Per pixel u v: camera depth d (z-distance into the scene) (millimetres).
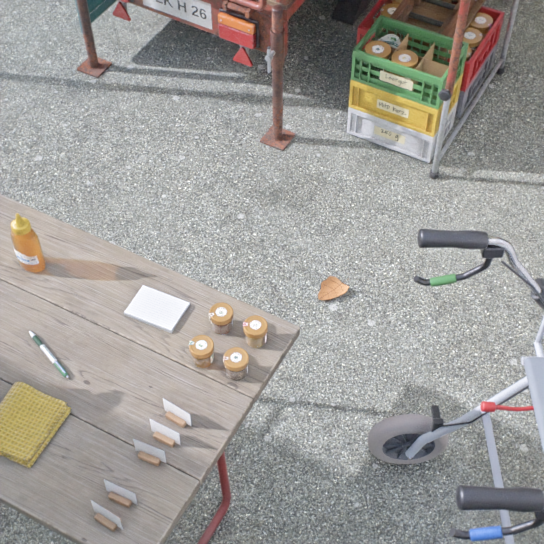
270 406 2632
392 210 3081
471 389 2668
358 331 2788
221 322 1836
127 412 1770
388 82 3051
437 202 3103
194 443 1730
